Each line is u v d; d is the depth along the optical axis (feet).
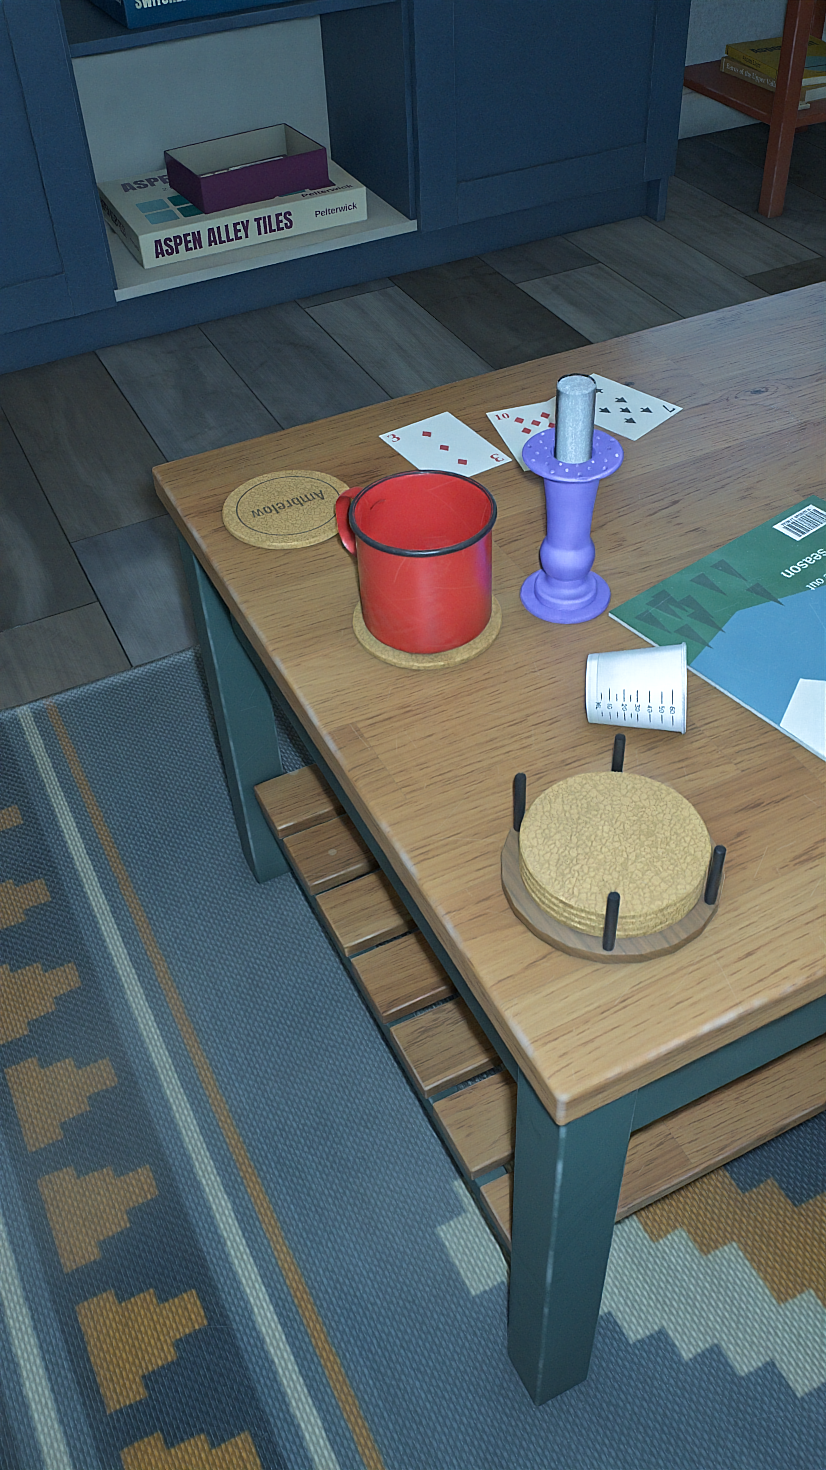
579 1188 2.117
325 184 6.930
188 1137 3.387
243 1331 3.010
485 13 6.403
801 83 7.220
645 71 7.023
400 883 2.598
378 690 2.461
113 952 3.845
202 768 4.406
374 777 2.290
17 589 5.233
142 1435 2.845
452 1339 2.979
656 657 2.266
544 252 7.480
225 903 3.969
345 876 3.466
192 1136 3.389
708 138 8.816
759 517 2.839
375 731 2.377
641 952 1.958
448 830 2.191
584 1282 2.440
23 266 6.156
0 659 4.906
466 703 2.425
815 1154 3.285
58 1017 3.680
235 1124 3.411
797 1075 2.947
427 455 3.074
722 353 3.404
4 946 3.874
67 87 5.711
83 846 4.162
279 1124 3.407
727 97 7.720
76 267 6.253
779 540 2.751
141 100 7.007
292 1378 2.926
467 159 6.876
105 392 6.430
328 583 2.716
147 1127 3.413
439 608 2.419
